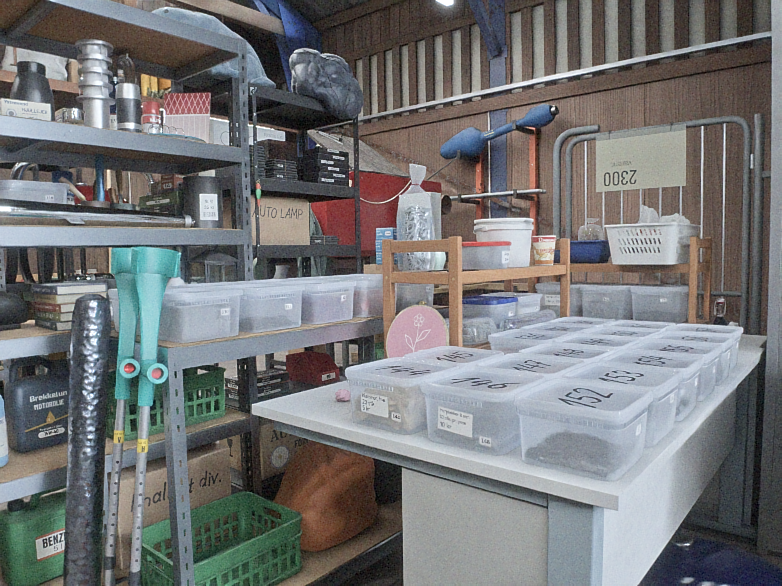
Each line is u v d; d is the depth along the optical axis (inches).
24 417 65.93
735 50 172.63
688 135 184.07
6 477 58.55
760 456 89.72
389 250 69.65
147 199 82.96
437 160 247.67
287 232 103.64
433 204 190.02
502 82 225.13
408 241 67.86
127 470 72.30
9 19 67.19
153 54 81.49
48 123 59.46
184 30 70.85
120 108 67.11
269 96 94.73
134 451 67.94
